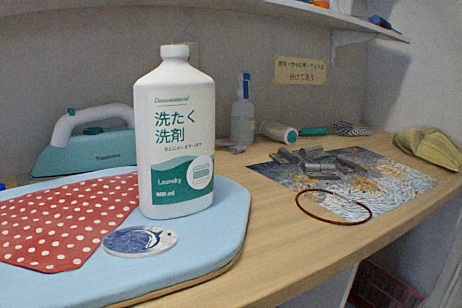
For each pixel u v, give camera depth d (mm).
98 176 608
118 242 402
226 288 377
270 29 859
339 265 421
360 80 1108
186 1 631
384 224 487
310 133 945
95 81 724
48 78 674
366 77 1119
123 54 725
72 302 318
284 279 385
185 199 452
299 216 522
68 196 523
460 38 685
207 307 350
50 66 665
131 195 522
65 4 556
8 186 662
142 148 419
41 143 725
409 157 817
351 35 891
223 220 455
